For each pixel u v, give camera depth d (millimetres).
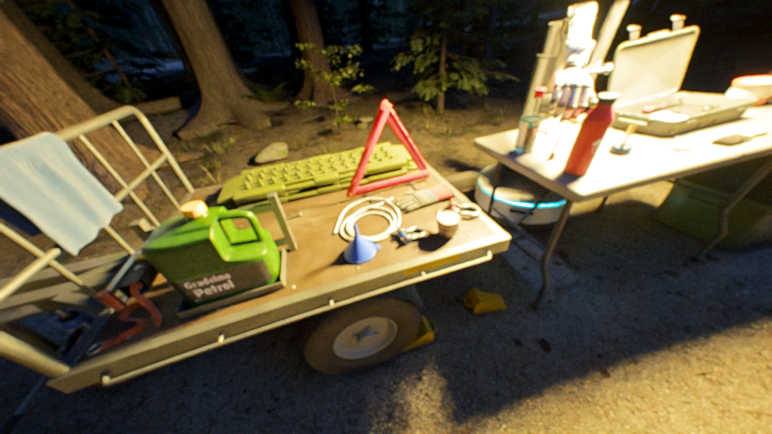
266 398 1116
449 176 2310
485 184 1850
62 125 2573
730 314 1260
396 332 1069
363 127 3821
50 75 2532
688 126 1091
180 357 688
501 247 899
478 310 1315
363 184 1274
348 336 1014
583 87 918
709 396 1027
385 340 1102
